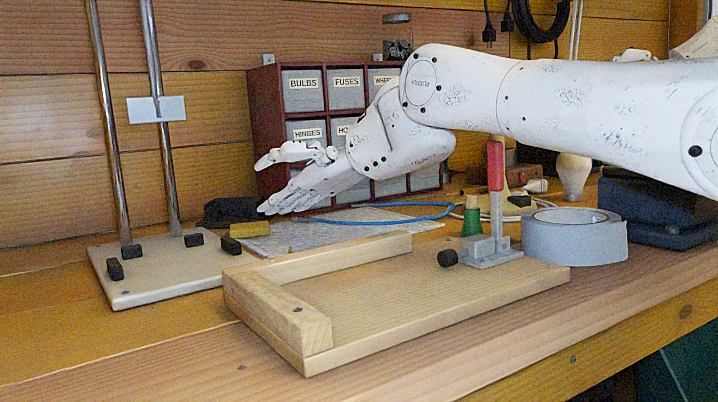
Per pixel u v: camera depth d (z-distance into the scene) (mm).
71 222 870
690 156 342
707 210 603
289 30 1039
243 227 784
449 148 593
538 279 496
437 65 518
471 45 1305
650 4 1707
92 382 385
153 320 495
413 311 436
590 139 406
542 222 592
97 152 879
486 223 790
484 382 412
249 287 450
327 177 662
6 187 816
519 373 491
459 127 521
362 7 1123
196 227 829
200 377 382
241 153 1016
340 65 943
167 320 492
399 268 551
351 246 562
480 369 408
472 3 1292
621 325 579
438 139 573
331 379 367
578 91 409
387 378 364
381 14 1152
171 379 382
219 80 976
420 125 578
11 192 820
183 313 507
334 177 665
